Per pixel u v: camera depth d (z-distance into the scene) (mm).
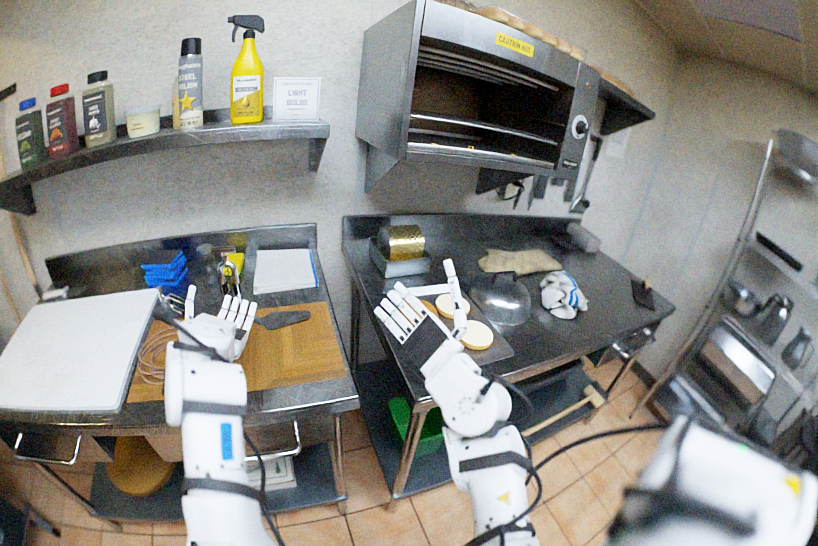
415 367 694
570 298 925
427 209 1268
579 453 1452
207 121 776
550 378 1428
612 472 1333
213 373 314
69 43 396
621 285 1198
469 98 1035
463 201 1309
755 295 1028
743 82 856
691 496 69
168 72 645
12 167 459
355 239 1192
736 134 1034
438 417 1197
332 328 793
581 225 1691
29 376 398
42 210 612
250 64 604
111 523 685
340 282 1306
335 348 736
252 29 577
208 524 223
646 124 1450
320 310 848
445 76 960
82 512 699
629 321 959
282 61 778
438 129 1067
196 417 279
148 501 759
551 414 1390
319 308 854
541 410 1409
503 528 290
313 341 744
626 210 1804
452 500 1230
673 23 951
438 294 953
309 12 716
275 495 944
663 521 75
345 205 1132
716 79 1034
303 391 620
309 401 601
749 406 1008
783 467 74
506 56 592
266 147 912
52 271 707
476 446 393
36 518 448
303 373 657
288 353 699
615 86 888
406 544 1043
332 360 702
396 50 590
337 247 1214
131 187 772
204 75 704
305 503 944
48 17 281
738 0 392
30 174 386
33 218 599
